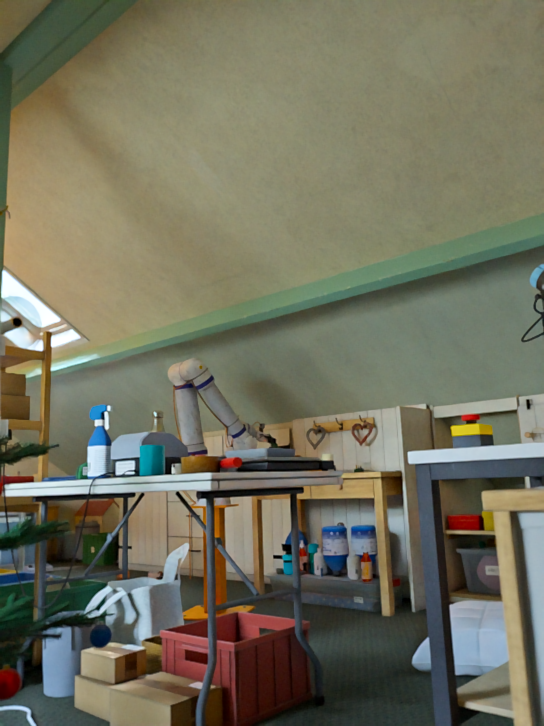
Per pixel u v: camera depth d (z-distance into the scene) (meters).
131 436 2.143
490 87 2.303
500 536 0.718
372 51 2.345
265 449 2.020
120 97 2.896
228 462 1.827
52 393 5.710
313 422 4.506
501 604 2.721
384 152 2.658
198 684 1.922
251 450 2.054
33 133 3.259
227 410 3.857
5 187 2.719
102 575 2.641
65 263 4.064
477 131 2.449
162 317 4.171
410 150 2.610
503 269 2.924
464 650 2.301
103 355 4.565
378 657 2.589
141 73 2.758
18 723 1.993
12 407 2.795
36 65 2.831
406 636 2.918
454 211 2.768
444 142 2.531
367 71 2.411
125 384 5.093
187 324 4.036
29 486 2.379
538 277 1.557
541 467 1.282
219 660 1.935
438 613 1.394
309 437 4.431
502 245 2.650
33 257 4.133
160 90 2.793
